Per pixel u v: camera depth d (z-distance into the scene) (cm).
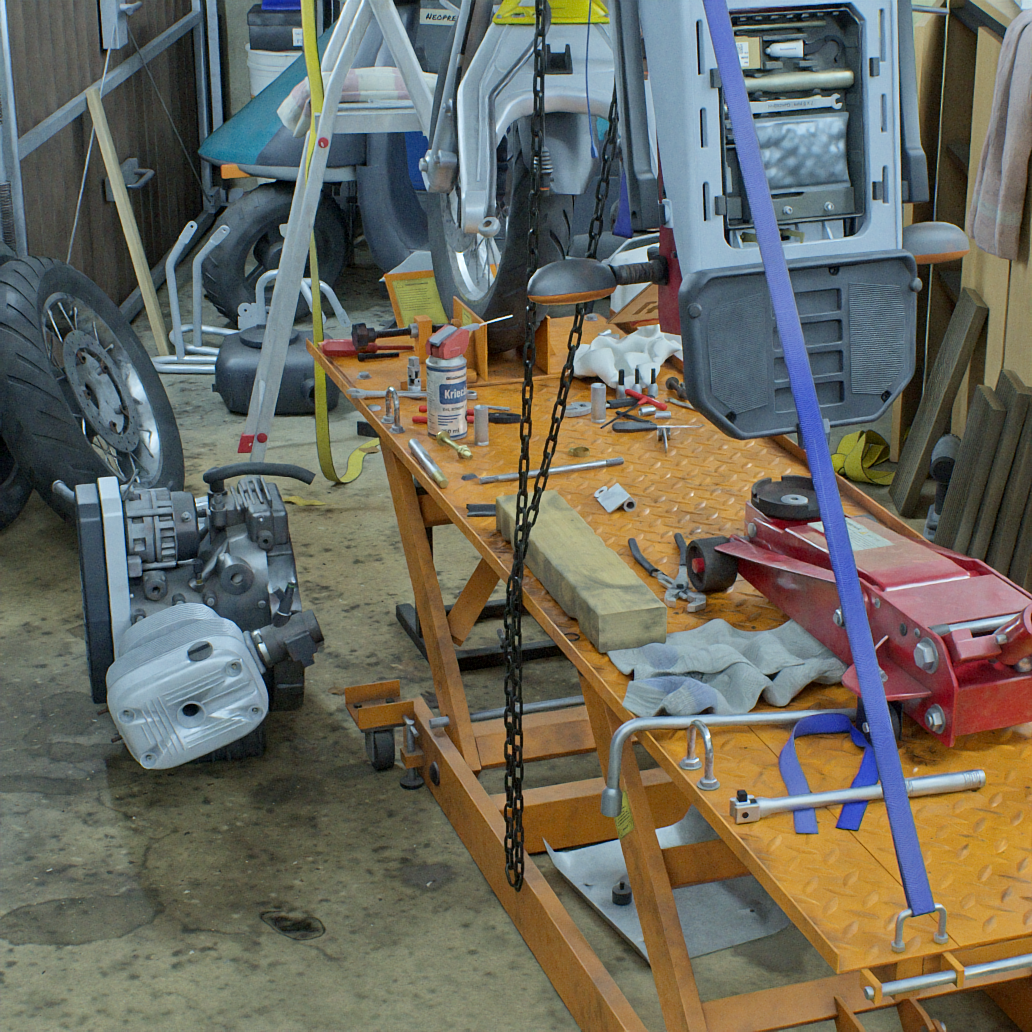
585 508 336.7
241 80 724.3
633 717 267.2
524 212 372.2
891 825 222.5
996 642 254.2
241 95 726.1
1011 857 239.8
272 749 383.5
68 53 564.9
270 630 356.4
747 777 256.9
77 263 575.7
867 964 220.7
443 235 421.7
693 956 322.0
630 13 249.3
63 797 368.0
